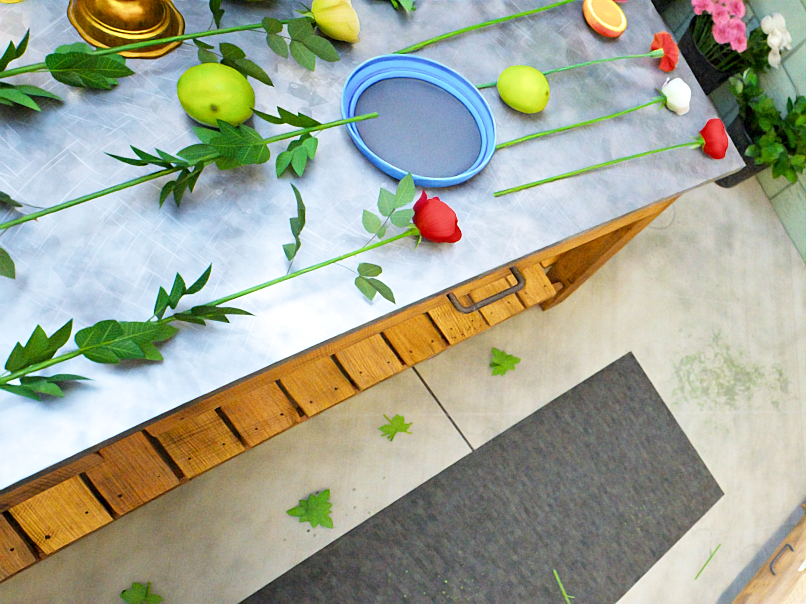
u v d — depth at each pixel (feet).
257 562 3.783
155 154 1.791
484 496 4.876
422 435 4.677
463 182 2.499
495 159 2.624
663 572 5.853
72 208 1.620
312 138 2.038
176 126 1.844
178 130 1.846
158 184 1.782
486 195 2.557
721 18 6.080
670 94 3.308
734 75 7.558
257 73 1.935
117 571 3.294
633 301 6.367
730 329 7.228
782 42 6.583
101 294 1.633
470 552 4.704
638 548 5.719
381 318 2.201
